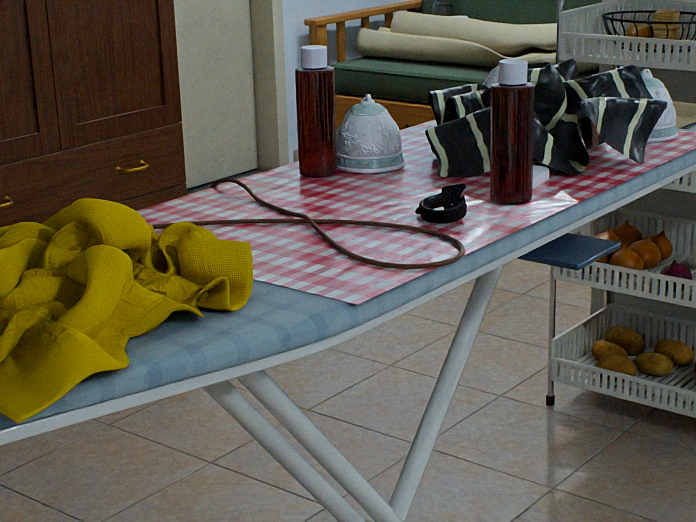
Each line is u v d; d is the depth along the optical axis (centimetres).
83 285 87.6
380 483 245.1
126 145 349.9
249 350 86.5
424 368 299.3
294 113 488.8
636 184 126.3
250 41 477.9
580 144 127.3
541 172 123.1
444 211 110.1
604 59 246.9
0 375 80.4
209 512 236.0
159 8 350.9
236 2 468.3
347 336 93.7
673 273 253.1
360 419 273.1
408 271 98.6
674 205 281.8
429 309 338.0
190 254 90.9
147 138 355.7
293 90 486.0
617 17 269.3
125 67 345.8
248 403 114.5
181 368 83.7
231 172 482.1
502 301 342.5
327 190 123.2
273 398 104.8
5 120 317.5
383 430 267.6
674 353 275.6
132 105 350.2
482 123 128.1
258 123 487.2
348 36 507.1
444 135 130.5
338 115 478.2
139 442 265.2
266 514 234.7
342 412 276.7
